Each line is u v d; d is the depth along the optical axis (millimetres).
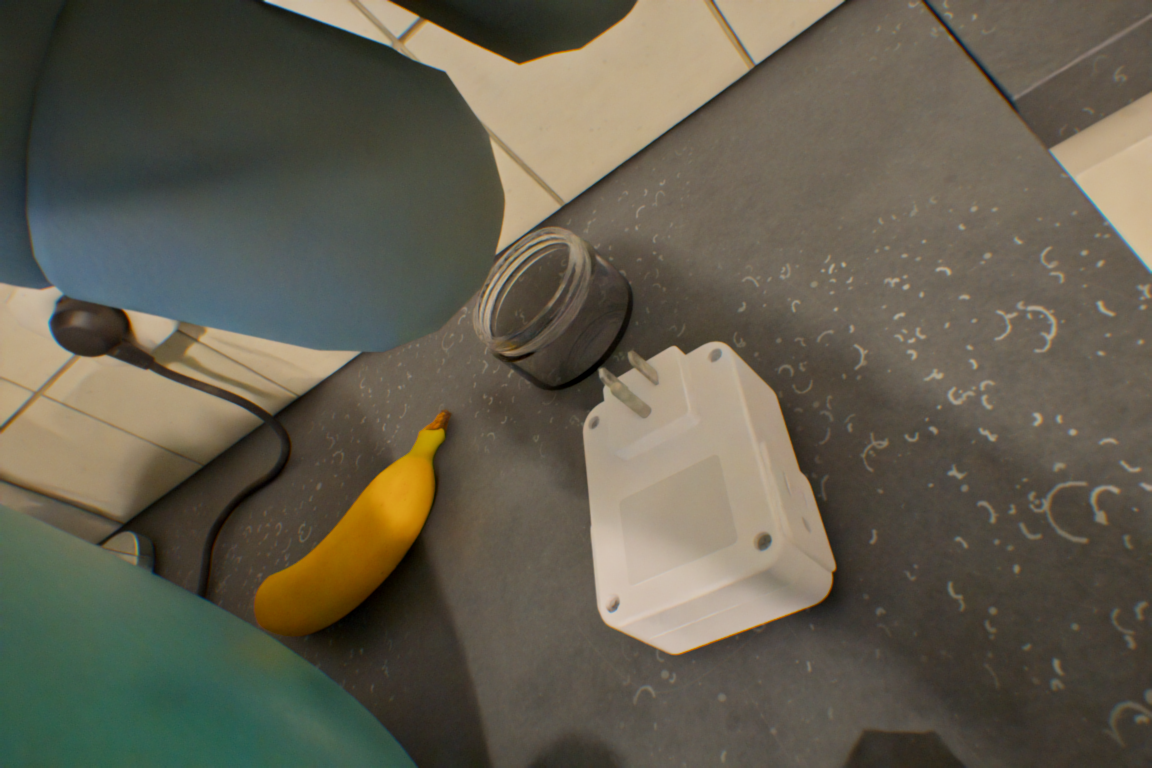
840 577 241
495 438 396
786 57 394
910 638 219
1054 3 298
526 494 358
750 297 326
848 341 283
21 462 618
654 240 391
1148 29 271
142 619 187
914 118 316
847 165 328
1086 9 287
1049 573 204
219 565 533
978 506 224
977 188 279
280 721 197
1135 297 224
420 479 388
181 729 168
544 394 387
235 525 548
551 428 370
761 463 231
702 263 358
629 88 408
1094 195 304
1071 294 237
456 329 479
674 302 357
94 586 185
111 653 168
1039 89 286
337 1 365
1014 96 289
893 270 285
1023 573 208
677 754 247
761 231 342
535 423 380
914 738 206
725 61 401
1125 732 178
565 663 295
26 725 140
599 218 435
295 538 481
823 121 351
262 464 570
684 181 399
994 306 252
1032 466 220
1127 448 207
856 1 379
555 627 307
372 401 505
